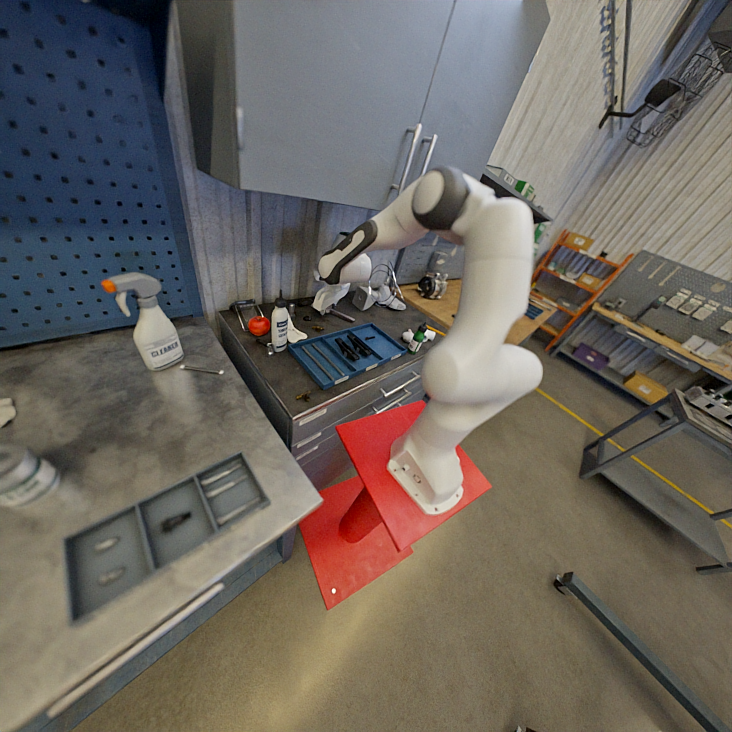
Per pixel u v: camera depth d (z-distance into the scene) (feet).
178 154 1.681
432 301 4.538
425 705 2.535
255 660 2.521
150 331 1.632
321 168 1.540
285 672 2.506
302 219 2.690
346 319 3.154
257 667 2.483
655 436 4.559
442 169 1.178
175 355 1.897
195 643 2.498
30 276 1.459
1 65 0.955
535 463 5.923
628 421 5.852
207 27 1.037
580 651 3.199
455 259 5.470
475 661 2.921
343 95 1.328
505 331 1.161
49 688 0.701
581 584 3.495
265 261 2.755
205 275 2.388
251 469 1.409
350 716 2.360
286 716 2.263
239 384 1.968
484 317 1.185
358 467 1.916
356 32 1.160
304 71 1.144
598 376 11.253
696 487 6.708
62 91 1.114
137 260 1.822
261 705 2.280
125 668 1.902
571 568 4.116
